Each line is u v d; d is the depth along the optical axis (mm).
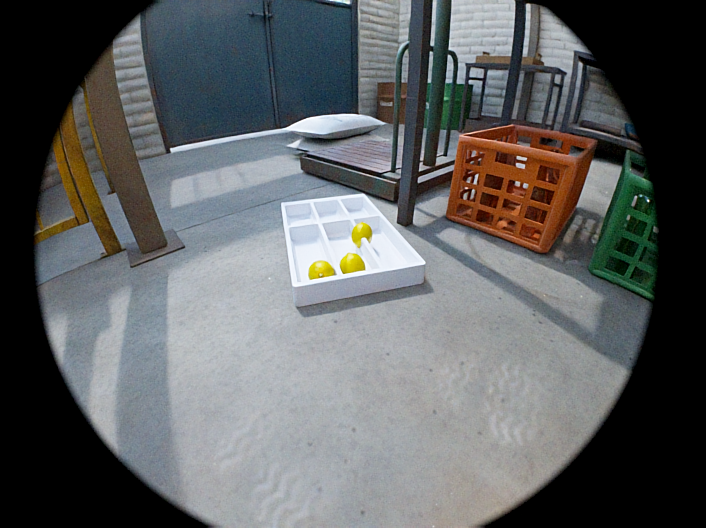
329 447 343
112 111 573
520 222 743
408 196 829
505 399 389
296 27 2372
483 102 2783
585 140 878
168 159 1891
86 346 471
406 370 444
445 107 2601
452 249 762
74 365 427
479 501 274
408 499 286
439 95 995
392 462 325
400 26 3098
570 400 372
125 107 1736
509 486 283
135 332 512
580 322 509
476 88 2778
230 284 647
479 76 2700
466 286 624
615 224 556
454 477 303
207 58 2009
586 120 2006
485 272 667
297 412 386
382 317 548
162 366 448
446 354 468
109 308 570
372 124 1772
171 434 348
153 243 763
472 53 2653
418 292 610
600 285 603
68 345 466
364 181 1118
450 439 346
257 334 515
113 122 585
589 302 556
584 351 448
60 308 559
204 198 1153
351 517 271
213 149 2102
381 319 543
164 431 351
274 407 392
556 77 2180
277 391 415
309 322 540
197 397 402
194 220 963
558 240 793
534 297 582
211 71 2072
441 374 434
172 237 840
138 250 775
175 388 413
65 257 761
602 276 614
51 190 1489
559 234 826
